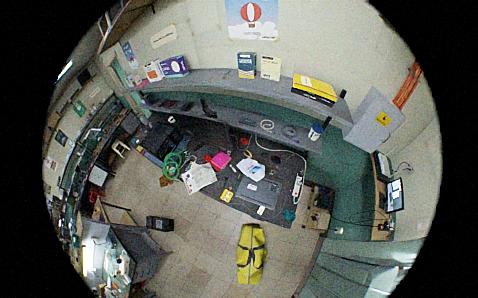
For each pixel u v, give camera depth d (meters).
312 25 0.242
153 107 1.139
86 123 1.036
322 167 1.115
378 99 0.278
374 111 0.339
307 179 1.475
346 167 0.919
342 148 0.776
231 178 0.975
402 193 0.226
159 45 0.529
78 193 0.873
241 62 0.462
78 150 0.957
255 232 1.122
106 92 1.333
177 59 0.530
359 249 0.952
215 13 0.309
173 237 1.356
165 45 0.534
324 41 0.284
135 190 1.728
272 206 0.822
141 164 2.015
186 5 0.241
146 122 1.421
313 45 0.332
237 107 0.947
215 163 1.013
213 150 1.118
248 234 1.117
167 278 0.979
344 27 0.160
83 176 1.100
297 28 0.290
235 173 0.994
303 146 0.736
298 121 0.806
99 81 0.985
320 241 1.210
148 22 0.301
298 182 0.853
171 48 0.562
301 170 0.903
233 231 1.416
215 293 0.922
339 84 0.428
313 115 0.697
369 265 0.399
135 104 1.856
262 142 1.131
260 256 1.018
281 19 0.277
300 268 1.055
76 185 0.901
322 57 0.362
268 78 0.523
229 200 0.880
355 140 0.560
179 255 1.219
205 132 0.796
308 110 0.686
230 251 1.277
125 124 1.913
